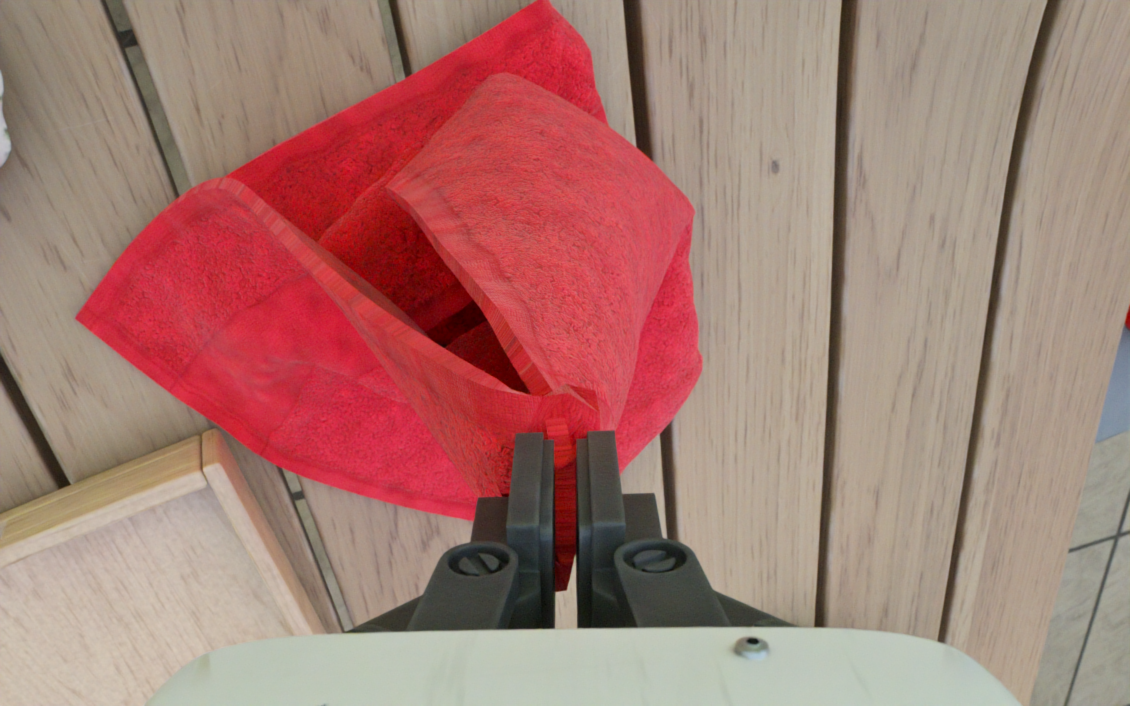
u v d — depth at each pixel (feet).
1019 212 1.352
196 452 1.184
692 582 0.410
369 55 1.022
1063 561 1.855
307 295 1.049
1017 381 1.545
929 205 1.308
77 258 1.070
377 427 1.285
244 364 1.123
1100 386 1.599
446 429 0.619
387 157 1.074
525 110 0.882
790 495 1.567
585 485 0.487
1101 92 1.277
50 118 0.980
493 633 0.345
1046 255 1.409
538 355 0.625
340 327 1.074
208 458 1.156
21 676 1.368
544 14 1.001
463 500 1.389
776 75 1.147
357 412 1.264
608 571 0.457
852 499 1.608
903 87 1.196
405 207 0.822
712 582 1.640
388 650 0.336
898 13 1.141
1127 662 6.209
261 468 1.290
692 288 1.212
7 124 0.973
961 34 1.177
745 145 1.192
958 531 1.751
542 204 0.763
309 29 0.992
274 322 1.065
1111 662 6.157
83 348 1.133
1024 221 1.363
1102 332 1.528
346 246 1.080
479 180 0.791
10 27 0.931
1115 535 5.397
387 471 1.329
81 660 1.378
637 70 1.130
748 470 1.512
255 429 1.240
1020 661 2.017
